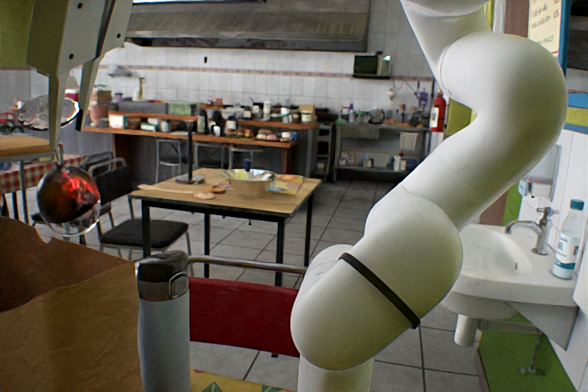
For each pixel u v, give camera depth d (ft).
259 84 21.847
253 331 3.353
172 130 15.103
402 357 6.720
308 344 1.325
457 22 1.500
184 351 2.059
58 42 1.208
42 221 8.054
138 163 16.243
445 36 1.525
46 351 0.969
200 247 10.978
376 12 19.764
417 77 19.952
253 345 3.365
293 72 21.296
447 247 1.191
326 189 18.706
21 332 0.857
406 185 1.483
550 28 4.482
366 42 19.389
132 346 1.159
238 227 12.760
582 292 2.436
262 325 3.333
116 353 1.115
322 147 21.126
